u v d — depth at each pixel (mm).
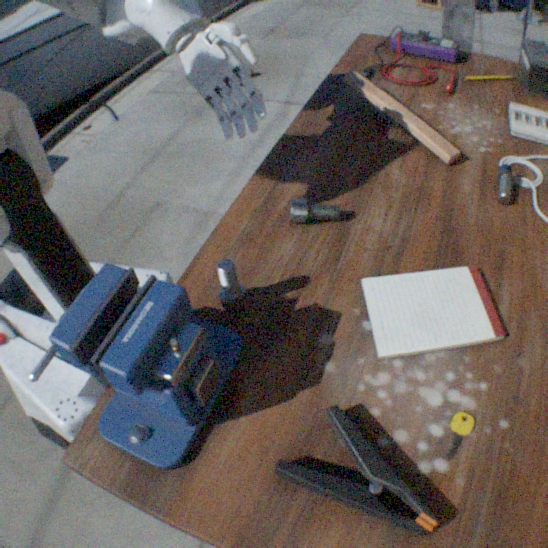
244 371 470
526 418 385
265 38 3627
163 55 3575
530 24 3914
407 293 504
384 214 612
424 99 834
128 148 2556
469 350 452
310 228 607
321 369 462
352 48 1045
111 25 620
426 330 467
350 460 390
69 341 370
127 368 347
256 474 391
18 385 1085
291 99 2750
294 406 436
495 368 432
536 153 687
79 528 1130
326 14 4037
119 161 2469
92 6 798
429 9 4125
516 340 450
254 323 511
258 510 365
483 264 532
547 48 825
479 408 404
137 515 1164
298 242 592
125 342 364
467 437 386
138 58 5059
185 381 385
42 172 868
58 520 1146
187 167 2337
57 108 4702
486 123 761
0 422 1398
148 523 1146
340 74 936
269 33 3718
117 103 3033
